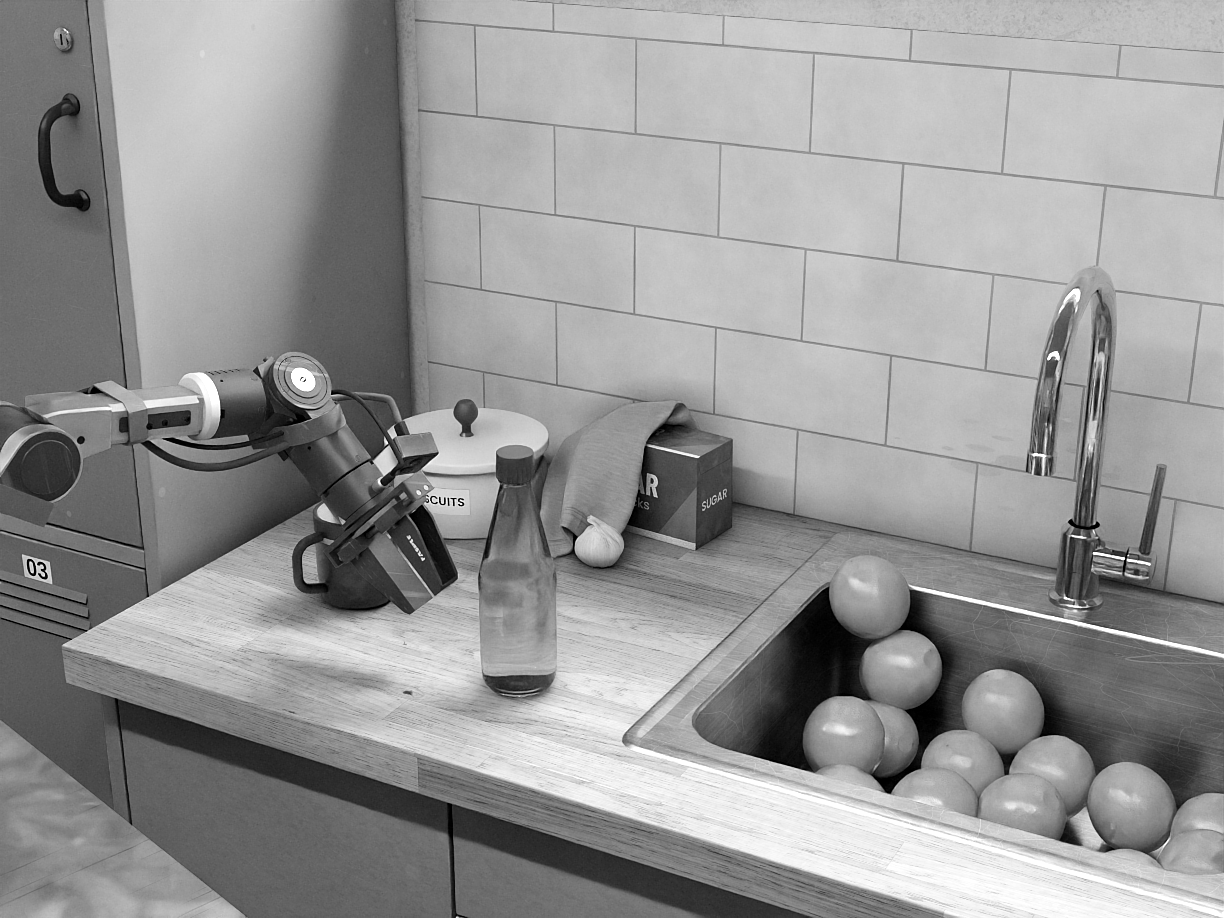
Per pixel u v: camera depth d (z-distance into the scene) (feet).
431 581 5.107
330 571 5.627
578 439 6.436
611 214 6.355
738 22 5.884
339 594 5.648
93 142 5.411
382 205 6.633
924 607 5.832
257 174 5.968
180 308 5.749
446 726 4.999
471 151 6.554
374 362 6.770
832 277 6.021
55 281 5.685
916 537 6.189
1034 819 5.220
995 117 5.574
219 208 5.829
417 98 6.624
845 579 5.687
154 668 5.311
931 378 5.967
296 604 5.715
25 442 4.494
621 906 4.864
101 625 5.573
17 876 4.885
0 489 4.479
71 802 5.231
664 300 6.366
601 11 6.113
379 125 6.526
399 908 5.295
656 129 6.159
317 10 6.092
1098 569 5.619
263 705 5.106
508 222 6.578
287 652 5.409
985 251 5.732
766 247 6.103
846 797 4.641
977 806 5.338
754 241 6.118
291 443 5.121
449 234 6.723
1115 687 5.587
